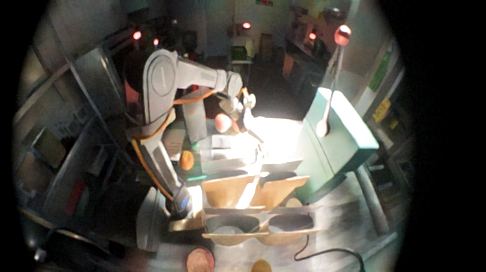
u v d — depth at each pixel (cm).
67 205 65.2
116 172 117.5
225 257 37.4
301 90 209.5
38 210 34.9
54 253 19.3
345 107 25.7
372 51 74.2
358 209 37.8
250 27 310.4
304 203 41.9
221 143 61.9
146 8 121.4
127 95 17.2
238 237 25.5
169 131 70.4
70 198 68.7
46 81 37.3
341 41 18.0
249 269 34.7
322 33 169.0
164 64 14.3
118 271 28.3
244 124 43.6
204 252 30.5
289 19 271.5
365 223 33.7
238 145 62.4
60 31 52.5
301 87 205.0
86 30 79.5
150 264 36.0
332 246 33.3
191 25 312.2
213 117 211.1
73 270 18.3
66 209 63.4
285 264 33.9
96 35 94.0
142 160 18.0
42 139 40.7
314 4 168.0
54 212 58.5
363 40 72.3
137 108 18.5
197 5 272.4
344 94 123.2
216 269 35.5
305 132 39.8
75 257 27.1
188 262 29.1
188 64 20.1
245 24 298.9
